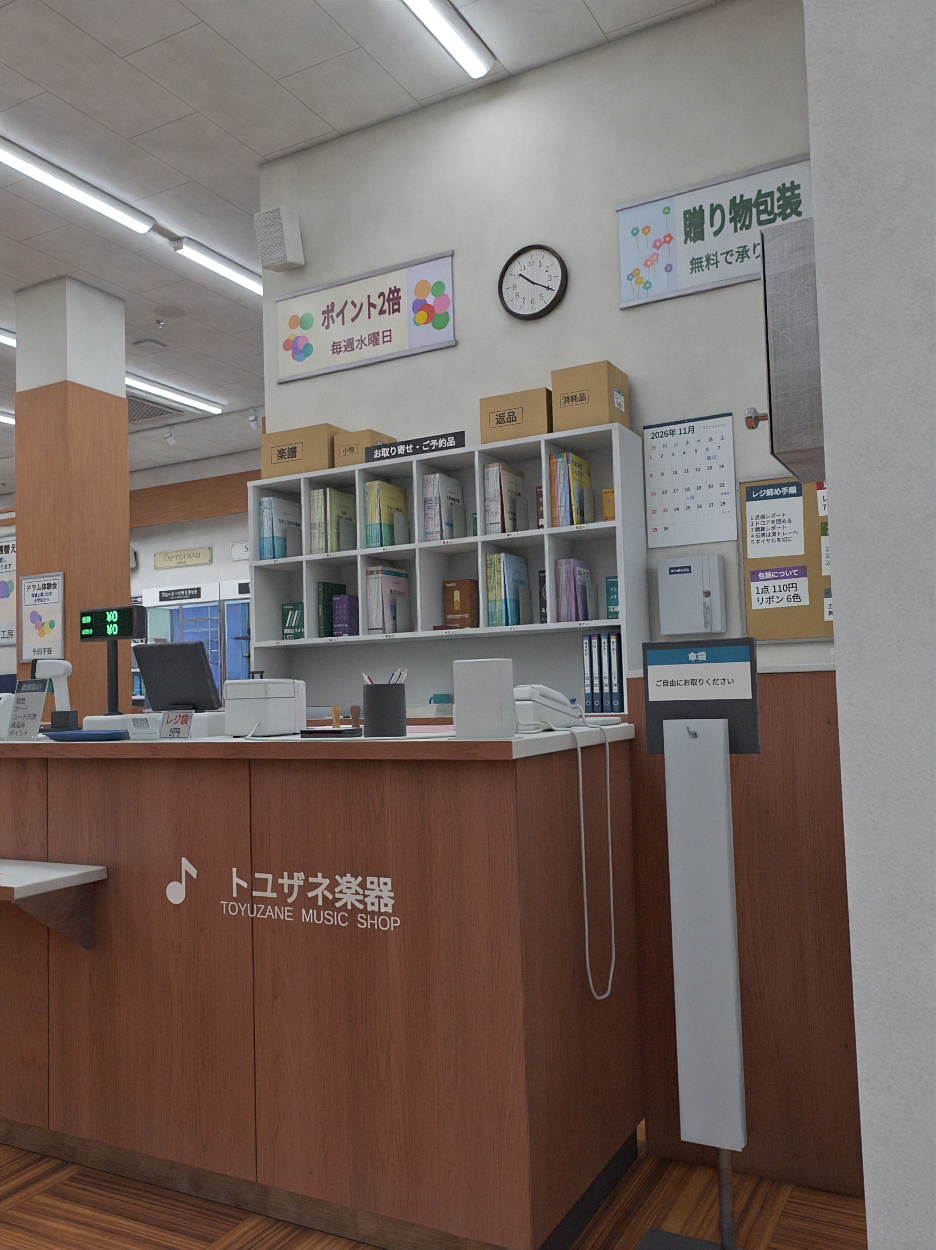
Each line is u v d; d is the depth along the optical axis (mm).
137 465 11643
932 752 785
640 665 3969
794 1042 1987
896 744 797
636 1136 2107
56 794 2187
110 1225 1906
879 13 823
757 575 3885
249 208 5614
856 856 808
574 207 4321
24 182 5273
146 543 12259
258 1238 1842
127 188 5360
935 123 800
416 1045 1740
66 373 6398
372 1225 1802
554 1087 1733
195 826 1996
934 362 794
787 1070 1992
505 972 1664
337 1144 1810
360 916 1804
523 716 1879
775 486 3865
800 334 955
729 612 3946
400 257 4736
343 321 4869
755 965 2028
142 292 6722
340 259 4902
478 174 4551
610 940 2007
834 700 1973
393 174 4771
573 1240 1795
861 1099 801
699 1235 1807
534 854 1713
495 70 4439
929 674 787
